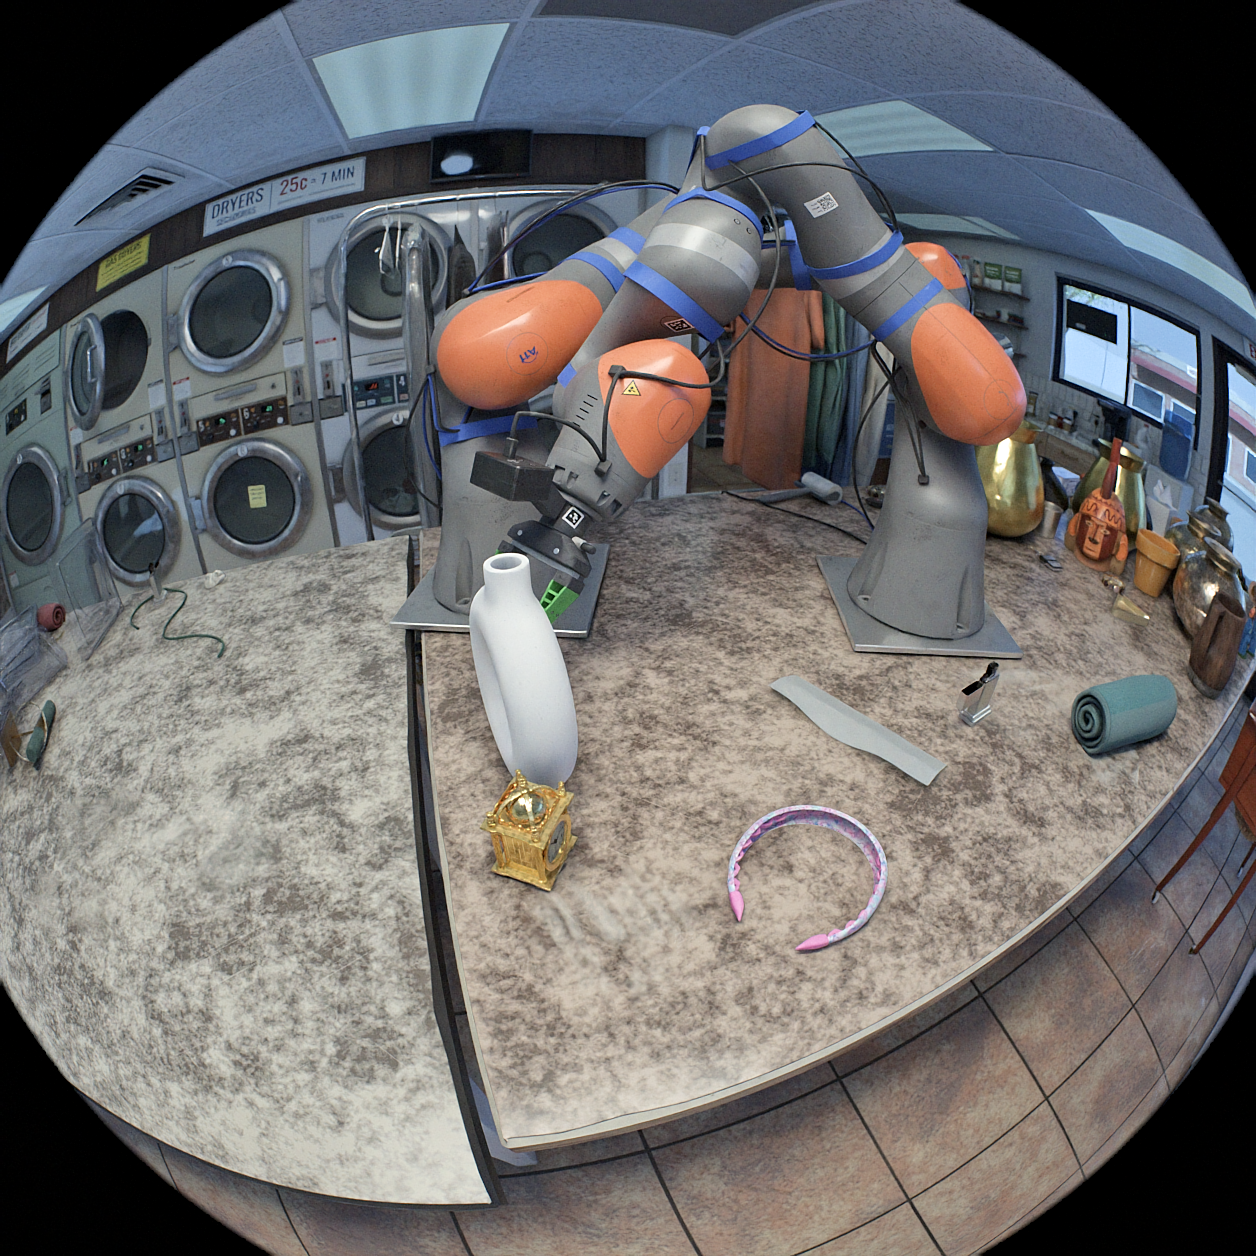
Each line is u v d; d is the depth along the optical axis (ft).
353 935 1.395
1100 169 2.631
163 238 5.291
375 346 7.923
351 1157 0.804
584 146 7.043
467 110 5.195
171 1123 0.617
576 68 4.055
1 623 6.268
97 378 5.182
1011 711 2.222
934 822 1.757
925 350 2.009
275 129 3.757
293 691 2.322
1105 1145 1.256
